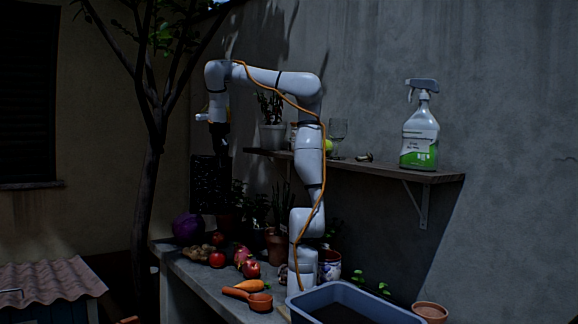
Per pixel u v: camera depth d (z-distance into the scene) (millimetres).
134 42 2323
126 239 2451
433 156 1029
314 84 1104
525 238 933
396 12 1230
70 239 2231
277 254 1504
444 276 1129
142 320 2100
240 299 1235
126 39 2291
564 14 821
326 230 1540
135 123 2394
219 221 1843
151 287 2059
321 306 1082
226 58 2161
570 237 835
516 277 951
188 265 1500
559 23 831
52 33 2039
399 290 1264
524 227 935
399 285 1263
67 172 2179
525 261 931
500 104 977
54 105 2111
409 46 1197
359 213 1393
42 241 2126
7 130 1985
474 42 1024
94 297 1435
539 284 897
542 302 888
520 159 940
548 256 880
